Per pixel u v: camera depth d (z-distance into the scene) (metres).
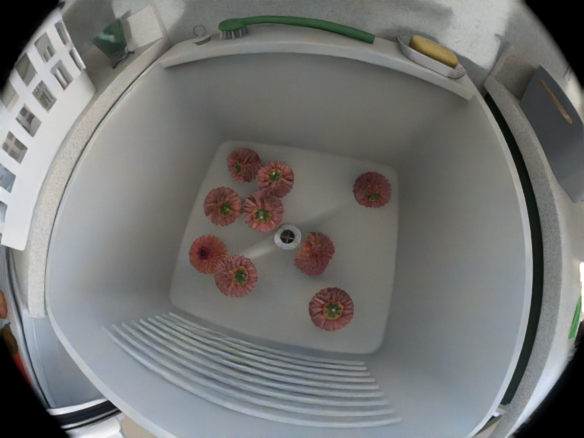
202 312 0.388
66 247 0.146
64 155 0.141
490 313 0.122
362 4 0.172
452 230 0.240
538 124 0.100
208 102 0.406
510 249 0.119
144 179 0.302
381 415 0.129
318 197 0.472
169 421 0.076
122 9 0.126
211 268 0.376
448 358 0.155
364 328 0.363
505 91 0.147
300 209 0.463
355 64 0.265
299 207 0.465
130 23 0.169
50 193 0.126
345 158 0.508
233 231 0.452
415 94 0.279
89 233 0.192
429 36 0.180
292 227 0.447
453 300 0.197
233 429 0.097
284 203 0.470
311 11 0.208
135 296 0.292
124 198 0.261
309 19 0.192
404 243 0.390
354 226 0.443
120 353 0.134
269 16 0.193
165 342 0.200
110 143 0.207
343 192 0.474
